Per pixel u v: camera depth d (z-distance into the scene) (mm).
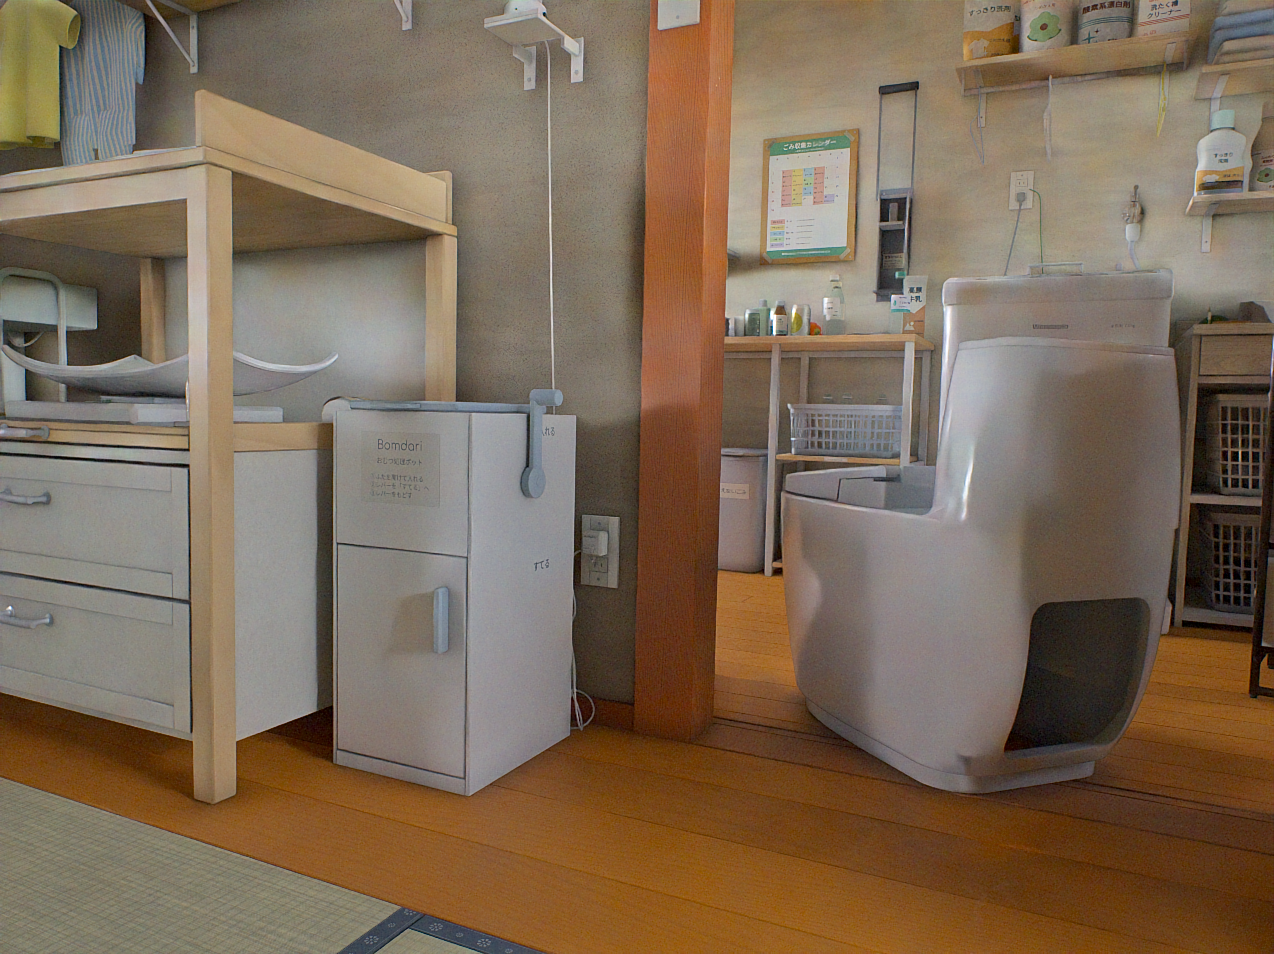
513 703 1353
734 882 1049
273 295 1812
